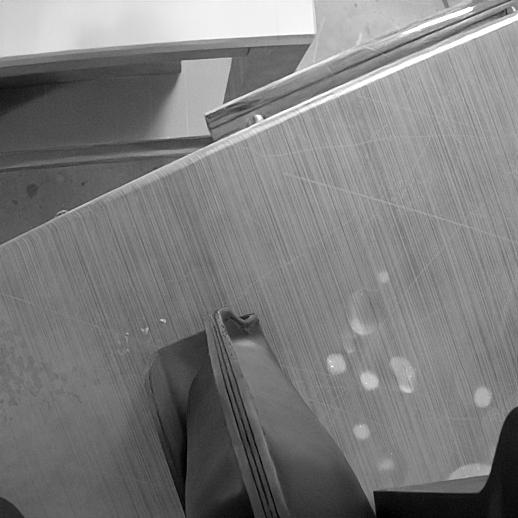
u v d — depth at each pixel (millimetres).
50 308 234
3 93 894
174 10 411
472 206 243
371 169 240
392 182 241
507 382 245
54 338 234
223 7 413
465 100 242
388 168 241
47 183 1116
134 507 237
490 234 243
